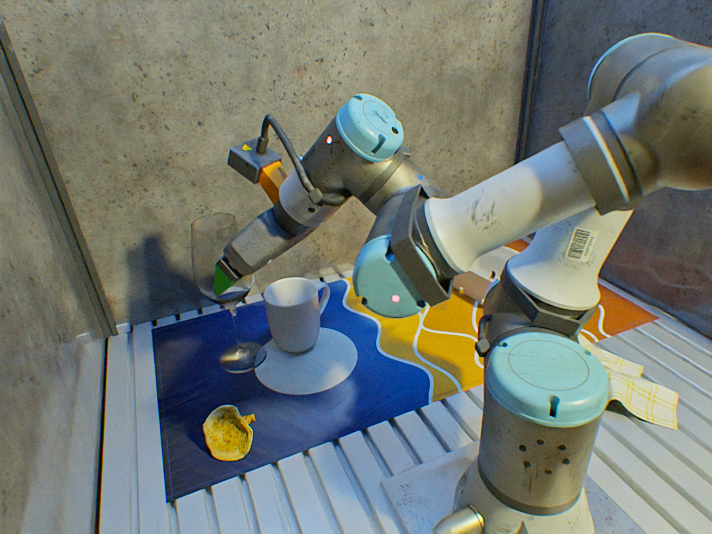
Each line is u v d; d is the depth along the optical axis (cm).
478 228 34.0
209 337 79.2
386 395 65.7
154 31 66.2
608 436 58.1
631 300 82.3
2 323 41.1
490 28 85.7
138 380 71.1
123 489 55.2
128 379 71.6
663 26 68.5
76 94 65.8
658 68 29.5
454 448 57.7
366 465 56.2
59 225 69.3
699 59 27.1
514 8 85.8
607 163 29.3
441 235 34.5
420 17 79.8
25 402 41.7
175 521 52.7
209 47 69.6
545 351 39.3
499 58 89.0
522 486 39.2
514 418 36.5
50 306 55.4
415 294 35.2
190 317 84.7
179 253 81.2
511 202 32.7
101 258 76.5
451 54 84.9
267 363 72.7
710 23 62.9
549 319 42.8
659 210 75.6
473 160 96.7
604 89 36.5
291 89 76.7
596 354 67.8
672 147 27.9
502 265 88.2
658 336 73.7
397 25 78.9
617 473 54.8
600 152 29.4
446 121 90.4
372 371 70.0
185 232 80.0
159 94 69.7
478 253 35.5
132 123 70.0
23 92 61.9
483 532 43.2
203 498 53.6
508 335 44.0
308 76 76.8
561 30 84.6
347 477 54.9
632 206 39.6
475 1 82.4
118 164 71.6
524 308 44.3
